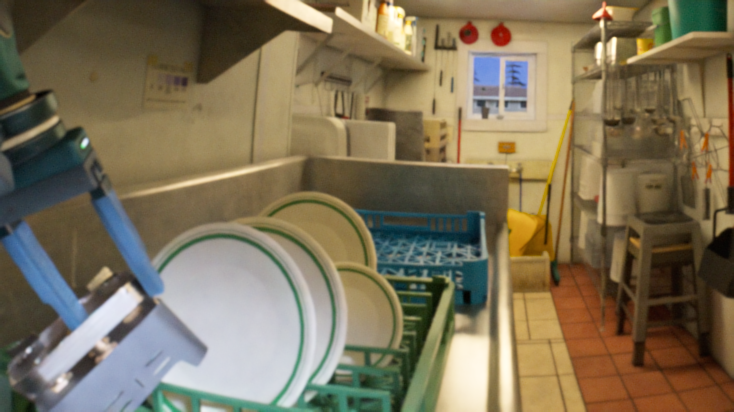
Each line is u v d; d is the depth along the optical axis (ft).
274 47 4.162
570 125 11.269
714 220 6.115
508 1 10.873
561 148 12.043
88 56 1.822
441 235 4.232
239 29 2.991
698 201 7.452
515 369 1.772
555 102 12.324
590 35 10.361
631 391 5.296
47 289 0.644
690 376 5.583
